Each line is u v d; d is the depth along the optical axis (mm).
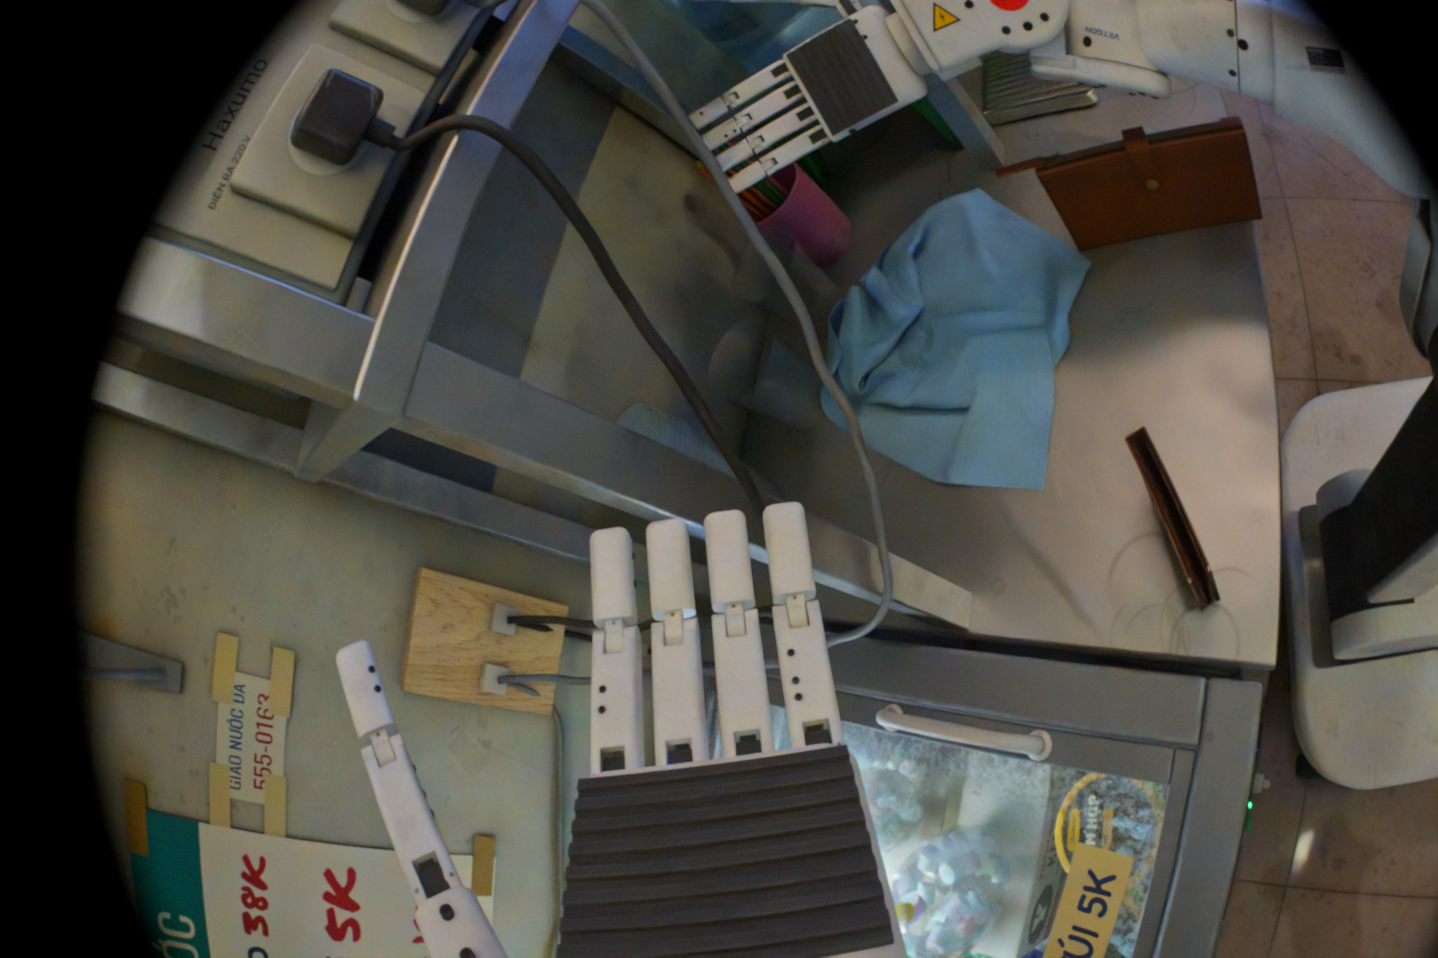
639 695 205
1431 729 529
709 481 347
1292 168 1025
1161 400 490
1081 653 1159
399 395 217
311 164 199
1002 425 580
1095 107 562
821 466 723
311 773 440
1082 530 523
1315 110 242
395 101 224
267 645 410
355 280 262
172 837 318
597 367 655
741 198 678
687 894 137
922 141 717
